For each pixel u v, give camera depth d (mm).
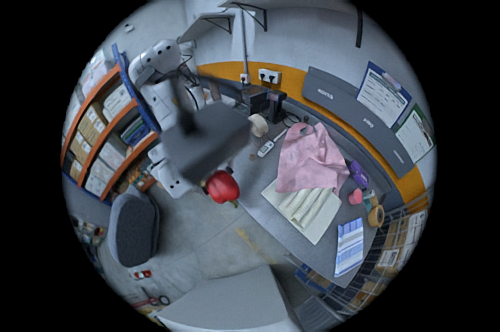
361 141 346
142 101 796
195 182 73
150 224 723
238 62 631
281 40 310
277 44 345
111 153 560
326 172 311
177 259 756
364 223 231
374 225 183
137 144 899
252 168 432
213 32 468
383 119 175
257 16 222
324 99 389
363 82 172
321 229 271
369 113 229
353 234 216
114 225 253
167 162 155
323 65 283
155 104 107
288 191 335
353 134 372
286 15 153
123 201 431
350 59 159
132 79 63
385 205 261
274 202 347
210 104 83
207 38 562
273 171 419
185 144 61
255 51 467
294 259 775
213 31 457
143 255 429
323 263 195
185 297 237
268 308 154
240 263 801
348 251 181
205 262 788
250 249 897
